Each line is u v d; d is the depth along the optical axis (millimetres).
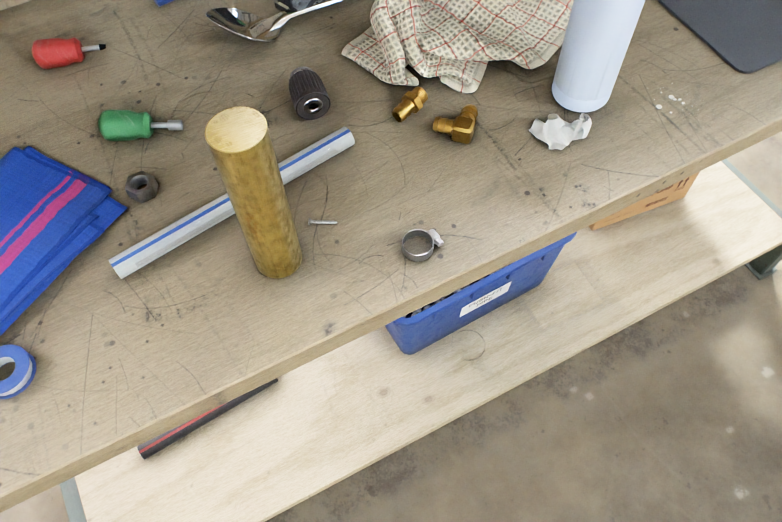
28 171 752
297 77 769
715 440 1463
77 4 915
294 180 741
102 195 733
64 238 700
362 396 1336
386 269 676
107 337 647
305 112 774
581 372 1556
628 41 696
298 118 790
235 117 521
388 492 1429
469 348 1382
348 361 1376
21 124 800
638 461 1445
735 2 865
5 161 752
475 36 804
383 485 1437
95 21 895
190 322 652
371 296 661
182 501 1241
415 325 1221
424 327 1261
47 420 605
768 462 1435
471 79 801
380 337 1402
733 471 1428
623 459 1449
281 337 640
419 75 820
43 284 665
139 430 600
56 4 917
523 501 1410
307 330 643
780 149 1884
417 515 1403
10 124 801
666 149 746
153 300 667
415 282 667
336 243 695
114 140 773
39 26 894
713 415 1493
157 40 871
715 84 795
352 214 714
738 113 770
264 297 664
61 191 737
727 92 788
